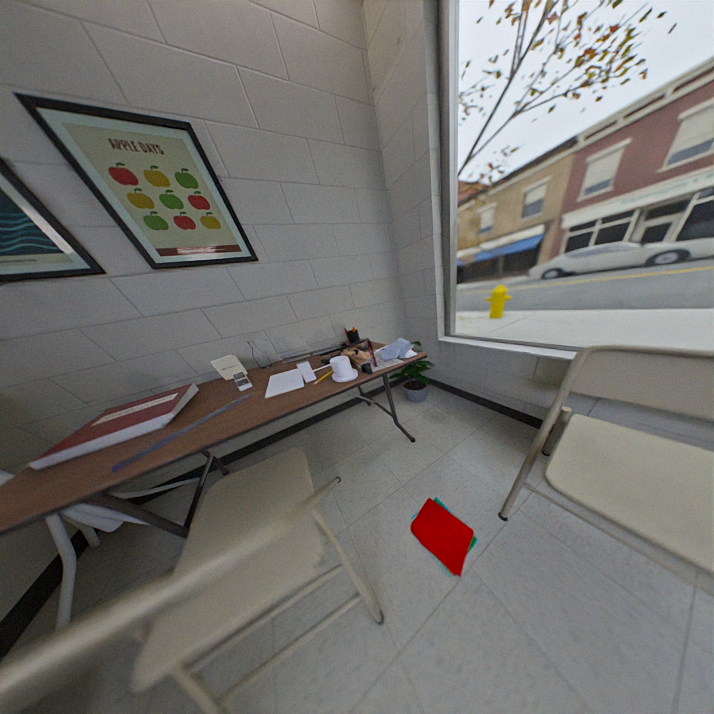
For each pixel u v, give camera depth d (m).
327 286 1.039
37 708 0.456
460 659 0.417
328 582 0.569
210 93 0.623
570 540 0.559
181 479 1.012
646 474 0.410
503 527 0.615
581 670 0.382
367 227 1.034
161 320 0.757
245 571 0.379
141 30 0.529
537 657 0.403
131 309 0.706
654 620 0.418
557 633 0.425
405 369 1.228
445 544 0.590
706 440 0.542
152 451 0.441
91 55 0.507
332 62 0.740
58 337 0.645
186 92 0.600
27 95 0.476
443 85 0.683
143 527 0.841
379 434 1.120
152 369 0.797
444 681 0.397
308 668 0.440
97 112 0.529
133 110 0.565
